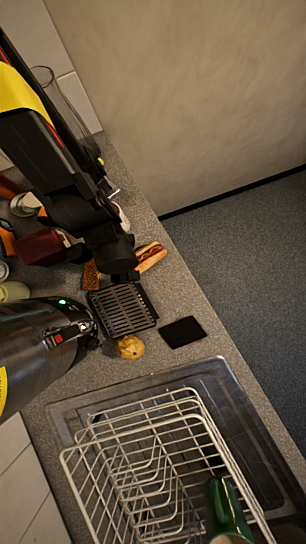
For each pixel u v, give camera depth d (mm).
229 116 645
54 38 334
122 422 456
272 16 408
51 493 450
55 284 507
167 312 467
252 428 418
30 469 438
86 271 486
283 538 533
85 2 309
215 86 523
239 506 349
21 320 283
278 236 1326
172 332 455
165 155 734
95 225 254
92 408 467
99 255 243
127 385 456
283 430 413
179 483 428
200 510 418
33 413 478
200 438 433
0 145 163
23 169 176
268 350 1258
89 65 390
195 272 1365
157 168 797
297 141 947
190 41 405
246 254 1338
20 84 144
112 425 458
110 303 482
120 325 457
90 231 251
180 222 1415
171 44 400
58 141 175
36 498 419
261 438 414
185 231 1404
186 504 420
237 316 1302
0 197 555
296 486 396
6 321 263
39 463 460
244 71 508
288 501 399
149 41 383
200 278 1356
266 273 1309
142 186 895
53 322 332
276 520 395
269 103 645
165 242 485
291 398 1214
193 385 446
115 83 437
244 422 422
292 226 1322
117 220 251
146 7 336
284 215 1336
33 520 396
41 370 269
